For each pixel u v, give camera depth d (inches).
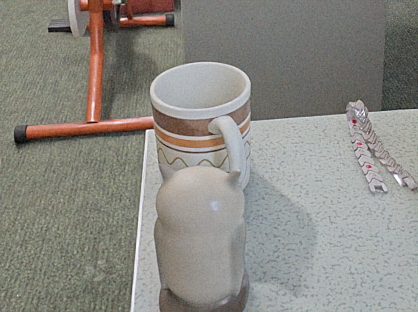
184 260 16.05
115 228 63.66
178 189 16.07
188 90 22.54
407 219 20.17
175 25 108.43
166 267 16.54
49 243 62.20
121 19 107.03
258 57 74.72
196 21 72.28
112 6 86.15
